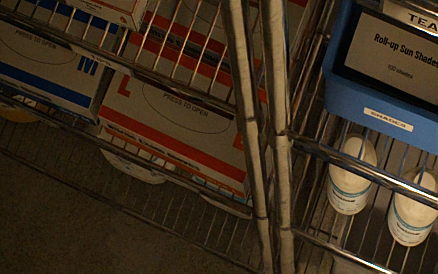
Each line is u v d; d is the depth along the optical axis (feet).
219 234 6.111
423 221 3.742
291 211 4.008
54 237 6.207
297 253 5.499
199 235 6.121
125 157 4.466
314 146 3.070
